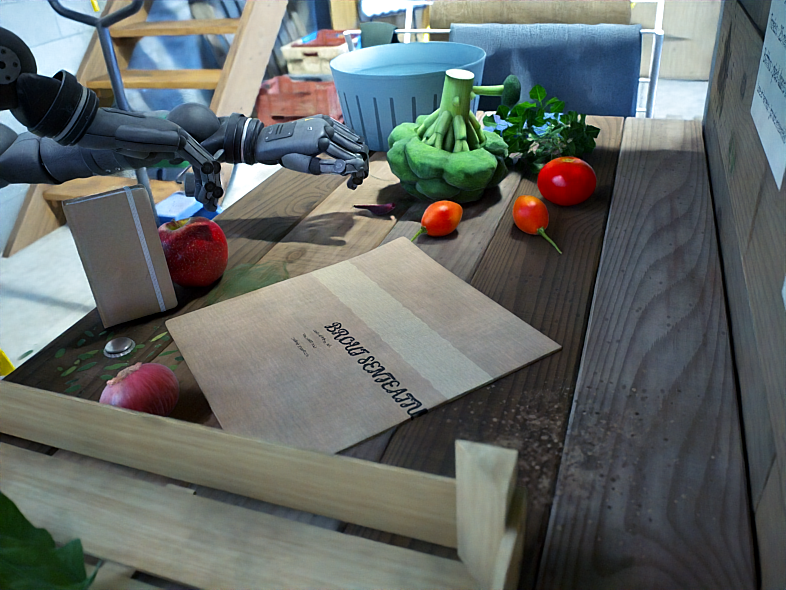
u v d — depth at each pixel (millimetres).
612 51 1230
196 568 413
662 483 457
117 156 829
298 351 621
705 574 393
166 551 425
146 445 463
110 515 455
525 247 775
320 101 3757
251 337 647
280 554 418
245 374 595
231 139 807
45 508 464
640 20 4490
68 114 577
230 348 632
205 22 3142
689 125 1119
